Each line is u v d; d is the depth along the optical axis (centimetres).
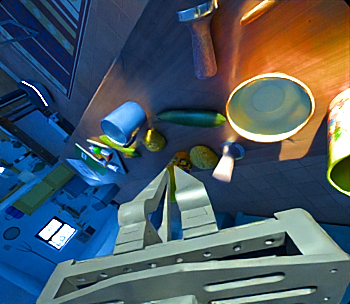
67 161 128.8
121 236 9.9
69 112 290.2
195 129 38.6
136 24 28.0
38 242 531.2
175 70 30.5
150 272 6.3
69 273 9.2
